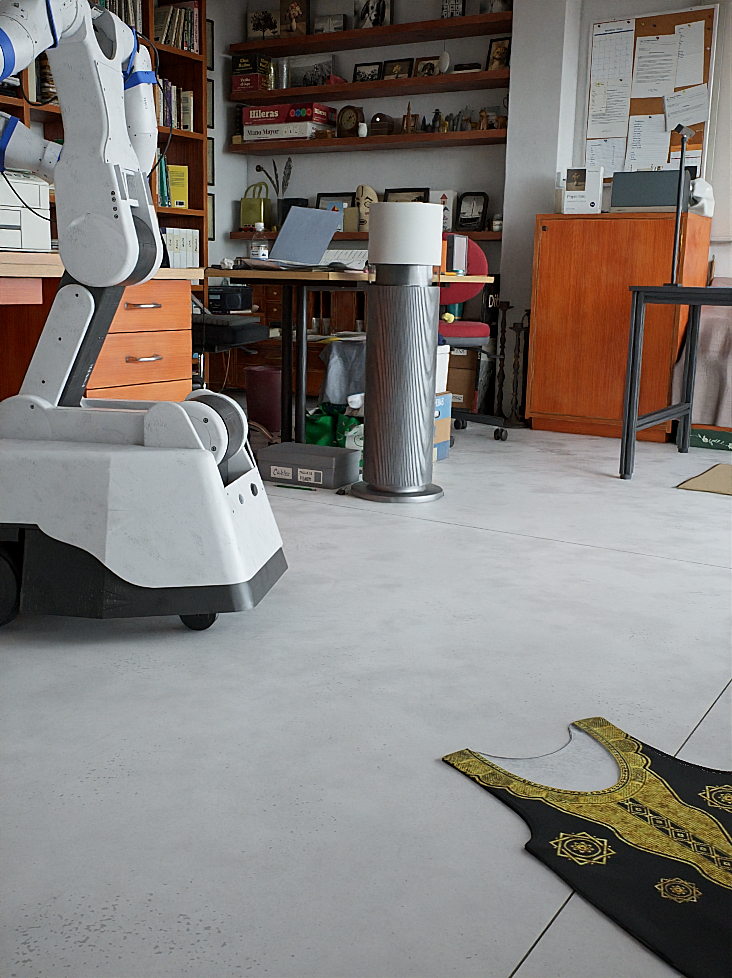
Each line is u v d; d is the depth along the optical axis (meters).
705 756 1.642
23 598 2.059
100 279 2.102
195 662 1.986
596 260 4.858
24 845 1.343
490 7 5.373
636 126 5.079
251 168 6.454
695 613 2.353
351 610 2.316
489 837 1.389
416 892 1.261
